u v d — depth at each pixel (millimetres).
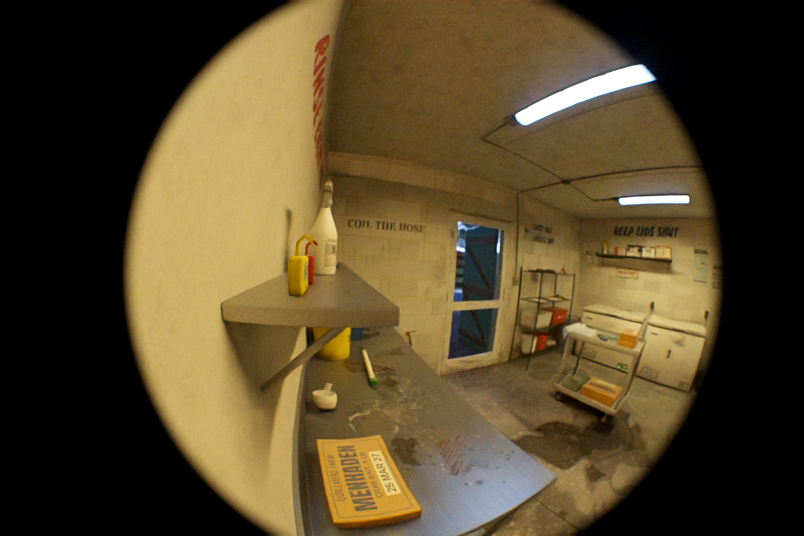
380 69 845
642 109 503
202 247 141
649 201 1566
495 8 333
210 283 163
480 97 1083
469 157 2075
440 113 1338
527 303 3224
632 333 1299
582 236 3770
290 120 363
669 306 1820
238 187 211
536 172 2138
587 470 784
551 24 316
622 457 702
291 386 558
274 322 219
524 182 2528
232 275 227
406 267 2436
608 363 2418
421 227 2461
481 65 772
